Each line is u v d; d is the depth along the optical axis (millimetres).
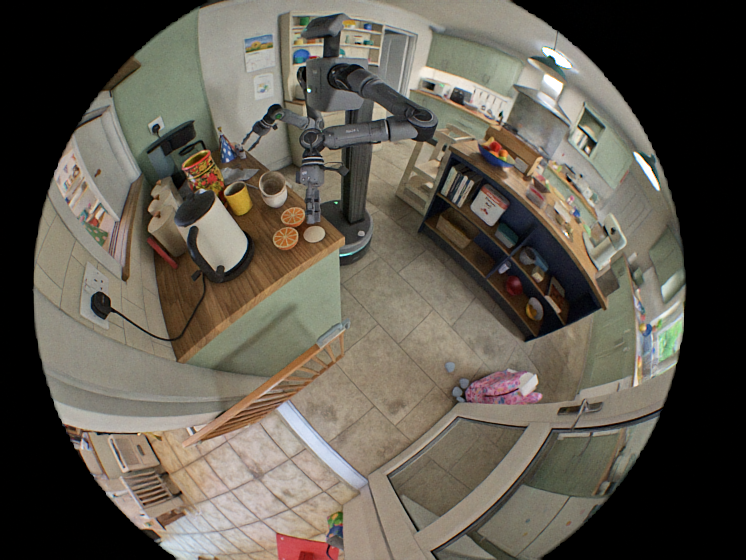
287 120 686
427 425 1125
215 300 472
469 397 1149
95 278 156
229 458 886
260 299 509
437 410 1173
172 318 432
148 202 584
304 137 435
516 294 1372
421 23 882
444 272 1652
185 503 502
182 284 481
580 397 1001
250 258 521
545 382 1240
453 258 1707
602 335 1169
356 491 887
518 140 1023
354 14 583
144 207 526
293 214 570
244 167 748
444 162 1350
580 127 792
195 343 415
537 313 1312
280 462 943
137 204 455
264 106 1363
